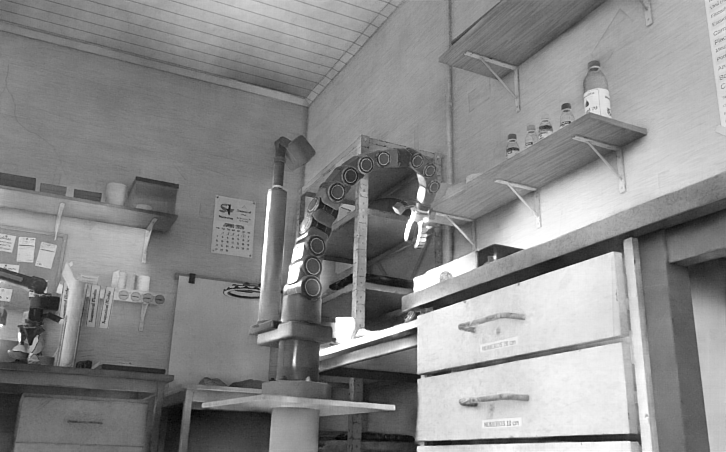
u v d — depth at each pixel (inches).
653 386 33.60
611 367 35.00
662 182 72.29
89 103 154.45
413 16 131.90
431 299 50.58
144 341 145.94
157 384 122.19
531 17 87.90
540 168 84.31
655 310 34.22
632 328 35.07
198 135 163.61
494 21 88.91
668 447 32.29
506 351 42.67
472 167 105.12
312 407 64.42
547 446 38.16
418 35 128.69
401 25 136.07
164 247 153.06
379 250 124.63
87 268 144.94
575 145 78.10
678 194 32.43
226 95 169.58
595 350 36.15
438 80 119.05
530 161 82.48
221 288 155.25
